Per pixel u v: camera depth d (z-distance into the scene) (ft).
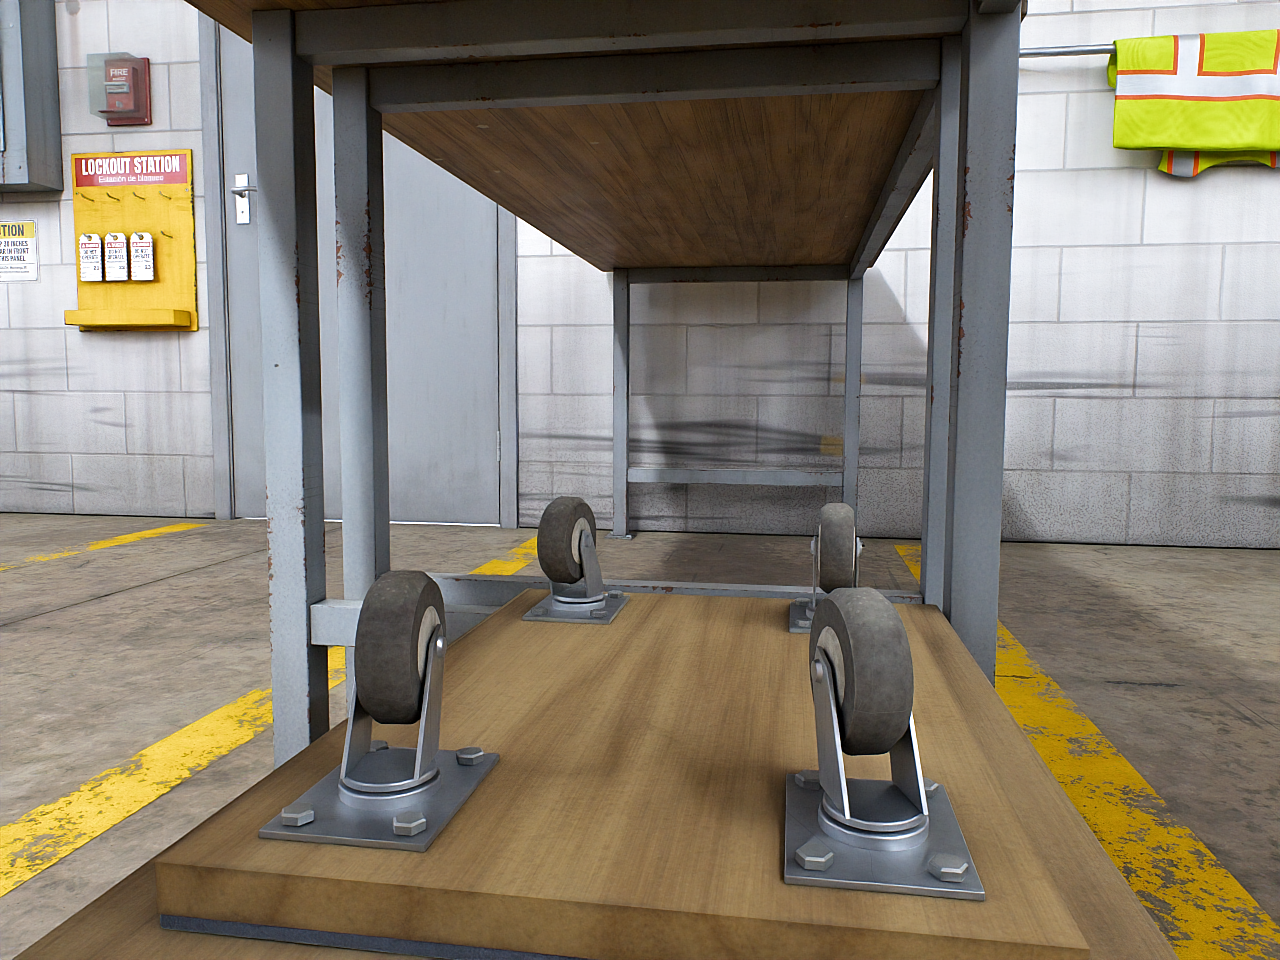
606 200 5.470
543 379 8.996
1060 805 1.385
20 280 9.791
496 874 1.019
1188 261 8.007
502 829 1.124
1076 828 1.311
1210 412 8.080
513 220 8.877
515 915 0.978
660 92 3.116
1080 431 8.262
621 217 5.990
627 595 2.396
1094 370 8.201
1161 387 8.126
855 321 8.075
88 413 9.806
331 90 3.513
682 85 3.098
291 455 2.884
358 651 1.172
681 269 8.291
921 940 0.912
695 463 8.831
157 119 9.401
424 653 1.229
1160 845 2.738
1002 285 2.513
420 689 1.226
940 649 2.236
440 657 1.262
